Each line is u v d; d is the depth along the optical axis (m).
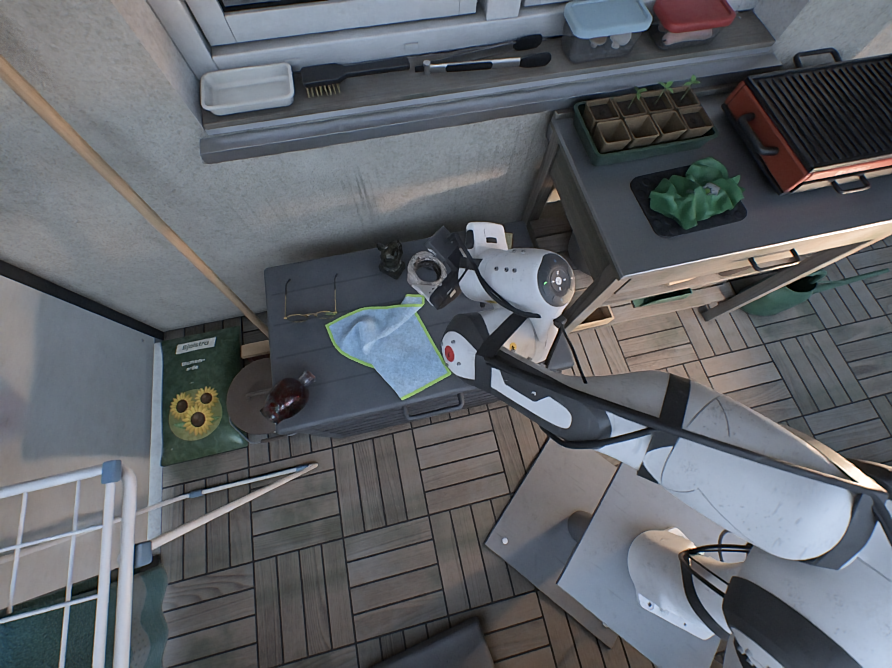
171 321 1.423
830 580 0.288
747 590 0.317
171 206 0.900
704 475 0.312
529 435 1.381
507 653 1.154
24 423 0.900
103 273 1.071
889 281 1.646
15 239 0.884
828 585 0.287
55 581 0.894
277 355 0.912
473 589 1.210
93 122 0.676
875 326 1.569
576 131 0.850
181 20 0.655
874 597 0.275
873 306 1.601
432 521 1.275
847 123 0.761
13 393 0.890
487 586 1.214
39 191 0.780
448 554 1.242
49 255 0.957
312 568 1.219
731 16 0.784
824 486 0.272
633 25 0.745
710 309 1.514
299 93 0.759
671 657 0.775
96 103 0.648
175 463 1.320
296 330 0.936
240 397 1.157
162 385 1.317
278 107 0.745
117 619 0.429
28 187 0.766
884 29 0.900
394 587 1.207
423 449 1.355
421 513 1.283
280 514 1.271
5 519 0.820
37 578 0.858
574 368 1.474
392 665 1.092
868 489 0.268
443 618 1.183
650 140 0.784
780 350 1.522
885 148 0.744
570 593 0.809
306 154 0.850
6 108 0.623
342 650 1.147
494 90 0.806
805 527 0.270
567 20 0.762
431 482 1.317
